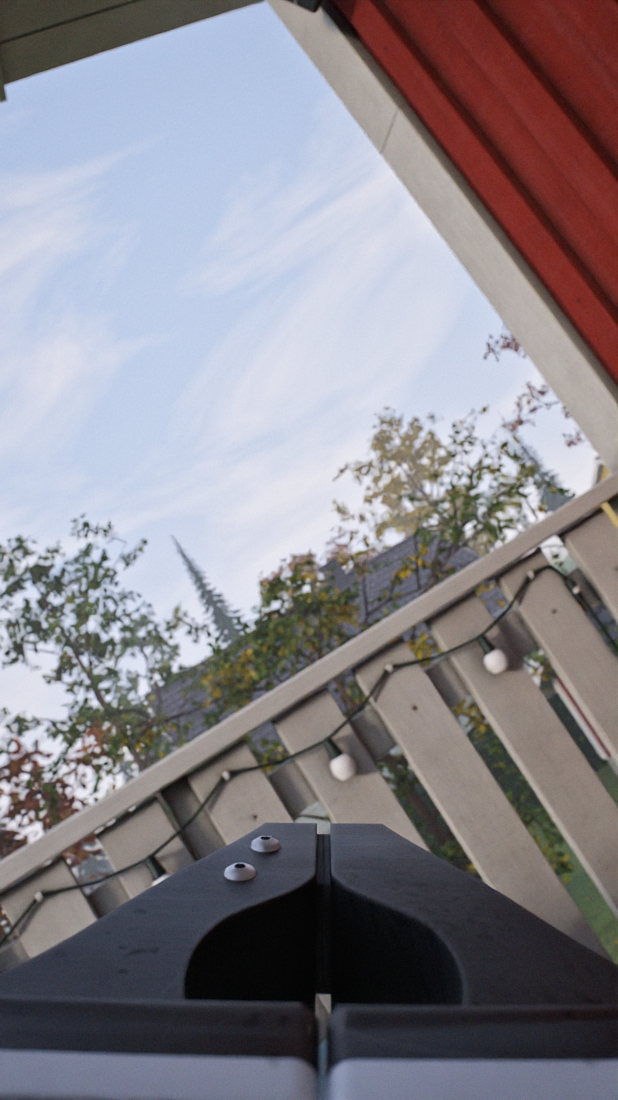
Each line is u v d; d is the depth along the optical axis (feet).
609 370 4.532
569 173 3.976
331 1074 0.167
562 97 3.851
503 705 3.915
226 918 0.296
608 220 3.920
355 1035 0.176
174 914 0.298
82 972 0.255
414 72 4.545
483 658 3.963
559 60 3.766
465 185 4.736
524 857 3.730
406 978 0.302
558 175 4.133
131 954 0.267
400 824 3.669
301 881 0.330
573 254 4.302
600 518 4.303
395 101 4.819
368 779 3.699
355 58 4.901
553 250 4.337
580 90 3.754
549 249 4.359
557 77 3.826
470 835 3.713
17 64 6.357
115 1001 0.188
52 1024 0.179
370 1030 0.178
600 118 3.740
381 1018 0.182
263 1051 0.171
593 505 4.235
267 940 0.313
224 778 3.565
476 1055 0.169
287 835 0.385
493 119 4.315
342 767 3.557
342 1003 0.331
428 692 3.864
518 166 4.337
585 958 0.264
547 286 4.618
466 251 4.946
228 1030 0.177
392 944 0.307
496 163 4.380
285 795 3.679
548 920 3.670
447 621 3.982
